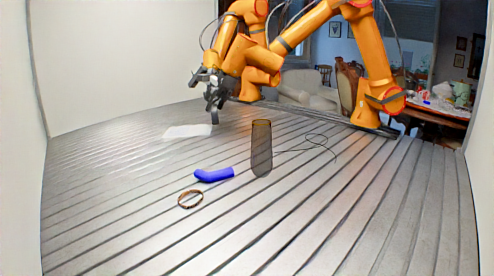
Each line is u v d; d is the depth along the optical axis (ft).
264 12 3.392
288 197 1.692
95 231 1.228
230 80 2.466
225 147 2.529
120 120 3.679
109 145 2.566
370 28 2.141
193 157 2.279
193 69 4.974
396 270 1.052
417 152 2.556
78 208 1.389
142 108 4.307
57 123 2.953
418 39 11.129
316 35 14.862
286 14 11.963
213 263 1.114
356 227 1.387
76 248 1.045
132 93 4.018
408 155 2.460
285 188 1.802
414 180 1.929
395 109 2.576
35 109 2.195
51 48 2.440
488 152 1.522
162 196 1.636
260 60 2.343
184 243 1.226
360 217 1.477
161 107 4.522
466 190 1.745
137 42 3.703
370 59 2.360
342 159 2.311
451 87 6.359
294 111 3.909
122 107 3.941
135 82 3.989
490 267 0.831
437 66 10.651
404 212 1.507
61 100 2.902
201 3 4.427
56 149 2.449
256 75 4.217
